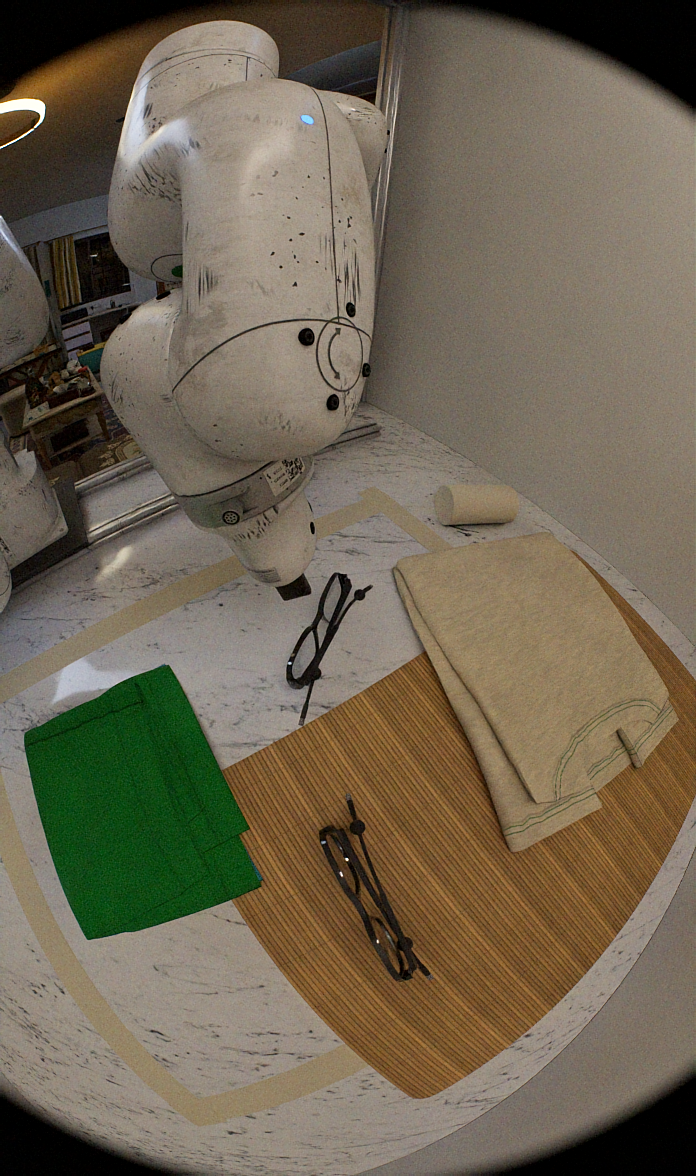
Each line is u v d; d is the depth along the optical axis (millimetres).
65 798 192
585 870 187
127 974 127
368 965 153
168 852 185
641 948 126
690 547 304
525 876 191
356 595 330
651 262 169
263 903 179
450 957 155
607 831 205
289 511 179
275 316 77
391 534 411
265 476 152
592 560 418
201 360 84
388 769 246
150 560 362
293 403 96
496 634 307
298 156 51
